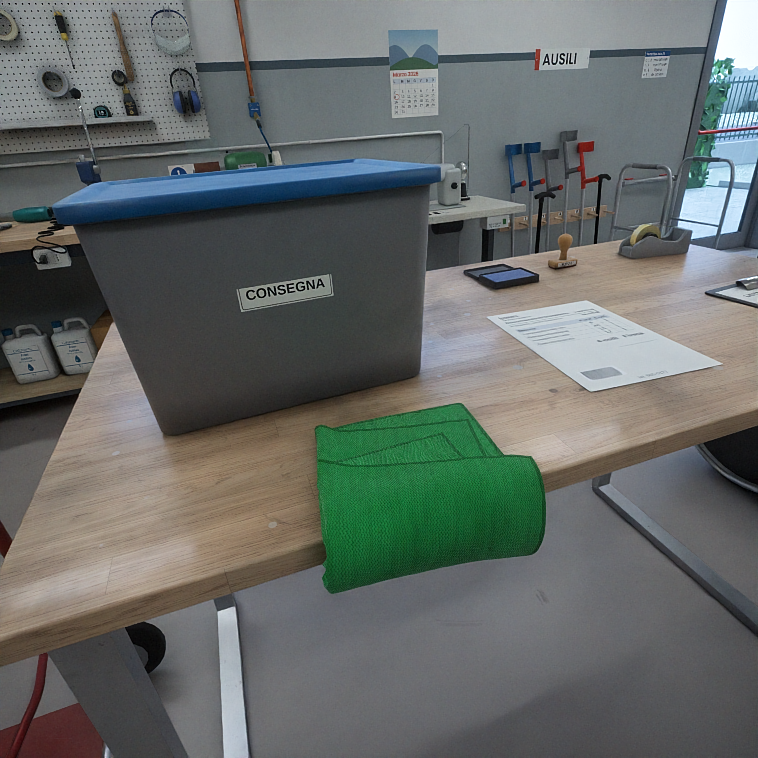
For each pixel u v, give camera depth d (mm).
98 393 701
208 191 466
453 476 459
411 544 421
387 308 610
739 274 993
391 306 611
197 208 468
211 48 2360
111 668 449
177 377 551
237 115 2516
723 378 624
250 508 464
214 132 2514
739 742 1007
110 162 2421
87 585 395
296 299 558
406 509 429
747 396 582
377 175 518
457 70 2781
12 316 2567
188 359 546
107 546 432
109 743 491
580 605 1310
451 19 2657
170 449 561
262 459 532
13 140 2244
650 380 631
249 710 1125
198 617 1353
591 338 759
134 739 500
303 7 2412
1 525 877
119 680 458
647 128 3359
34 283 2536
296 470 511
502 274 1054
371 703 1121
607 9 2917
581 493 1694
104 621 380
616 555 1449
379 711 1105
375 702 1123
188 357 545
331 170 646
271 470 514
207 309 527
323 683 1169
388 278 591
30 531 455
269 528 438
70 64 2197
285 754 1041
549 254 1232
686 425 538
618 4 2926
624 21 2983
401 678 1168
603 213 3422
